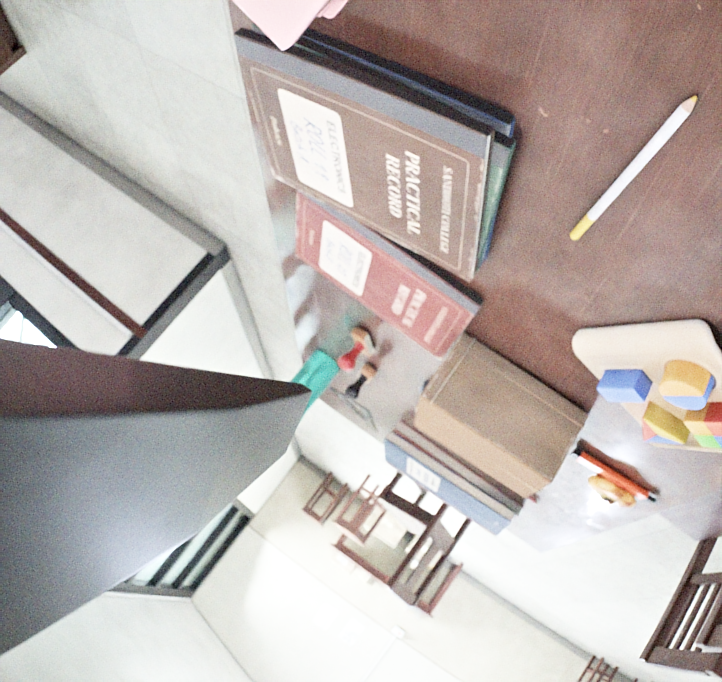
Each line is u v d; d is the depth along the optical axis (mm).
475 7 422
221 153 2689
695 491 757
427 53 489
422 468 1351
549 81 434
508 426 774
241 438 58
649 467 791
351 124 564
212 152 2739
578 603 5201
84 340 3340
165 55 2305
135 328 3357
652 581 3496
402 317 893
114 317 3387
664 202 450
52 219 3692
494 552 5607
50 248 3600
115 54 2562
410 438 1332
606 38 374
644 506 895
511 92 466
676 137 397
